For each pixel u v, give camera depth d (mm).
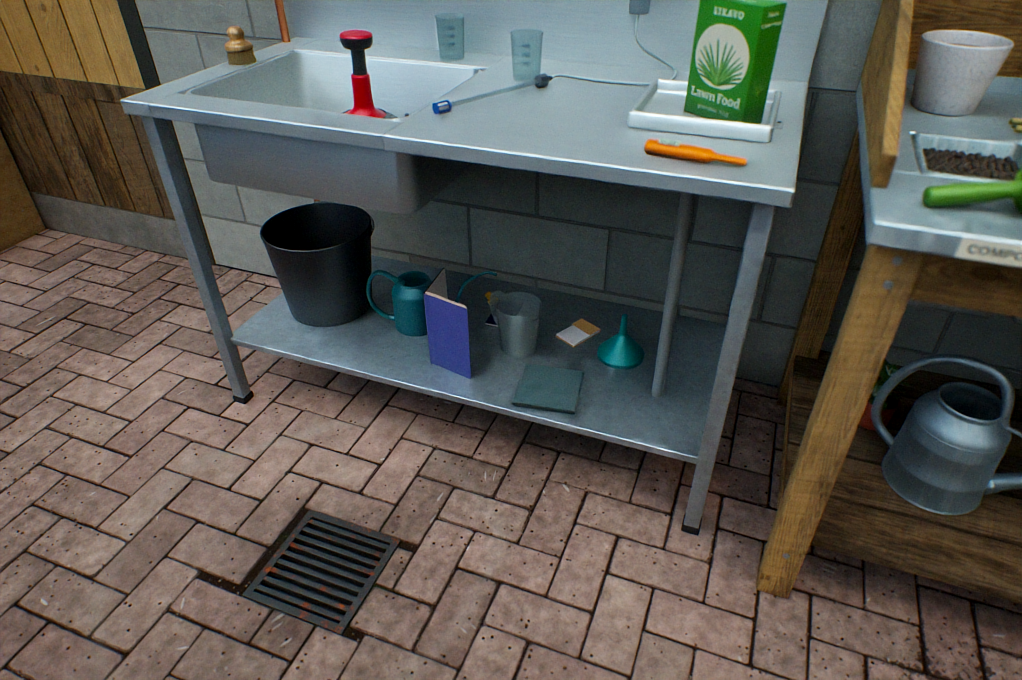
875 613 1401
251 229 2415
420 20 1736
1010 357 1687
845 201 1541
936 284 956
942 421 1305
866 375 1068
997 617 1387
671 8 1509
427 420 1879
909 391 1683
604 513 1612
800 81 1497
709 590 1443
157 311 2334
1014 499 1403
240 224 2422
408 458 1762
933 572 1266
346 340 1812
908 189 978
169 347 2167
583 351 1764
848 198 1535
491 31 1685
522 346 1784
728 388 1299
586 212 1892
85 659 1331
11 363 2106
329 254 1712
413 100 1723
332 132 1278
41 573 1492
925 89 1242
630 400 1606
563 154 1155
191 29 2032
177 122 2260
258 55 1728
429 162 1436
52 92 2393
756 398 1942
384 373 1697
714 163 1117
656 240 1861
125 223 2653
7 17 2275
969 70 1180
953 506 1357
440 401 1942
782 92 1434
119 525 1595
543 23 1628
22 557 1526
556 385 1630
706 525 1581
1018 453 1509
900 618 1387
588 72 1573
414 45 1780
